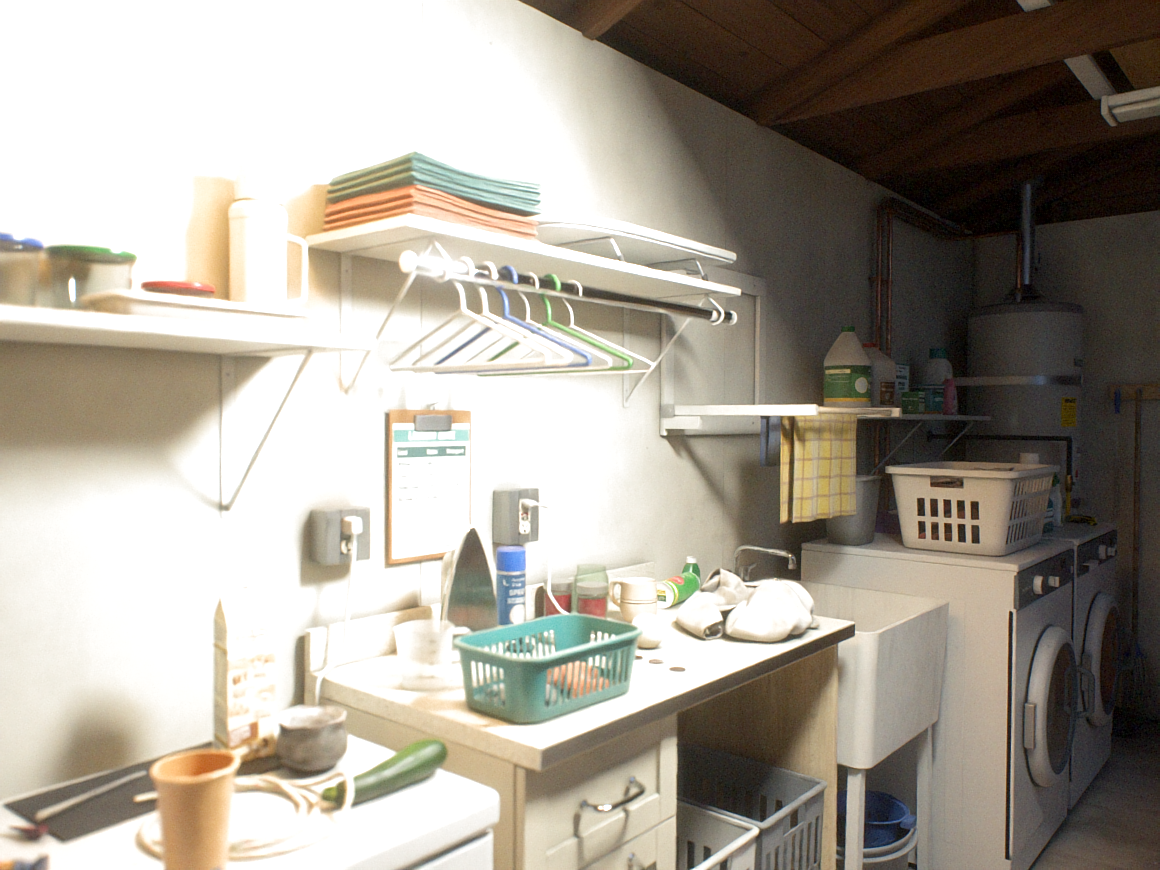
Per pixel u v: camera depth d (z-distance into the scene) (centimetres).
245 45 160.2
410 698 153.5
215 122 156.3
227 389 158.4
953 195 427.0
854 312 358.2
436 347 175.1
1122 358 426.6
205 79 154.8
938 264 429.9
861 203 361.6
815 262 331.5
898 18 266.2
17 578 134.2
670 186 260.5
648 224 252.6
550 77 220.9
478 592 176.6
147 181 147.6
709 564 279.8
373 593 183.3
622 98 242.7
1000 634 261.2
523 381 215.5
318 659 169.8
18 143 133.3
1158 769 361.0
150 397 148.6
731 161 285.7
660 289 222.7
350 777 121.4
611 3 223.6
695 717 241.9
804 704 221.5
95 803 121.8
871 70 275.8
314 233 171.5
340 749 133.8
